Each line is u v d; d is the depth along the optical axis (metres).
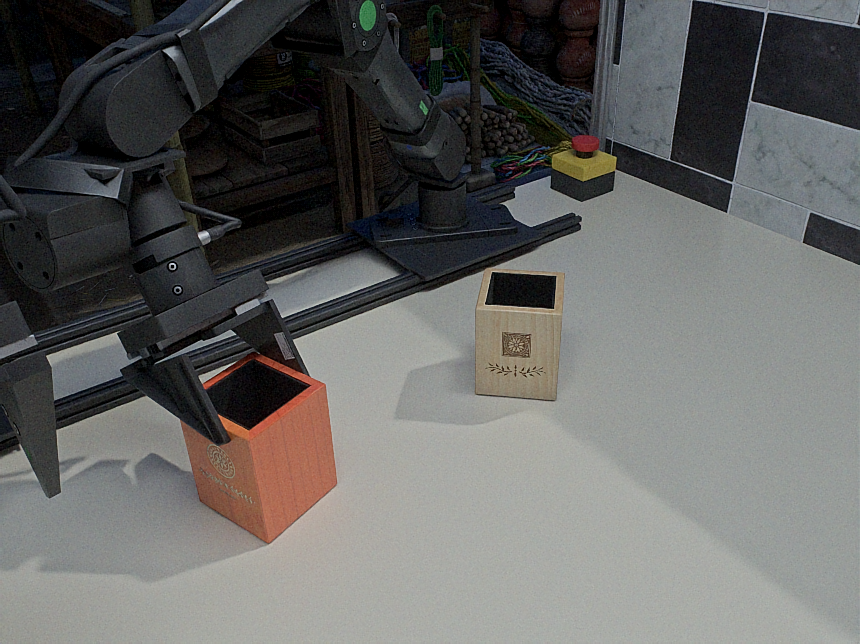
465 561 0.616
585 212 1.145
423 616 0.575
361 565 0.615
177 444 0.739
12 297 2.530
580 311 0.919
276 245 2.795
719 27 1.045
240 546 0.634
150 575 0.612
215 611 0.582
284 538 0.640
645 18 1.135
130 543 0.639
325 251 1.028
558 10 3.974
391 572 0.609
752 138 1.059
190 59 0.581
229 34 0.613
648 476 0.690
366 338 0.882
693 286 0.961
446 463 0.709
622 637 0.556
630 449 0.719
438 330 0.892
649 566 0.608
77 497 0.684
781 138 1.025
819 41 0.944
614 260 1.021
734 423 0.746
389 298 0.941
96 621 0.578
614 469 0.698
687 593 0.586
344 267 1.022
